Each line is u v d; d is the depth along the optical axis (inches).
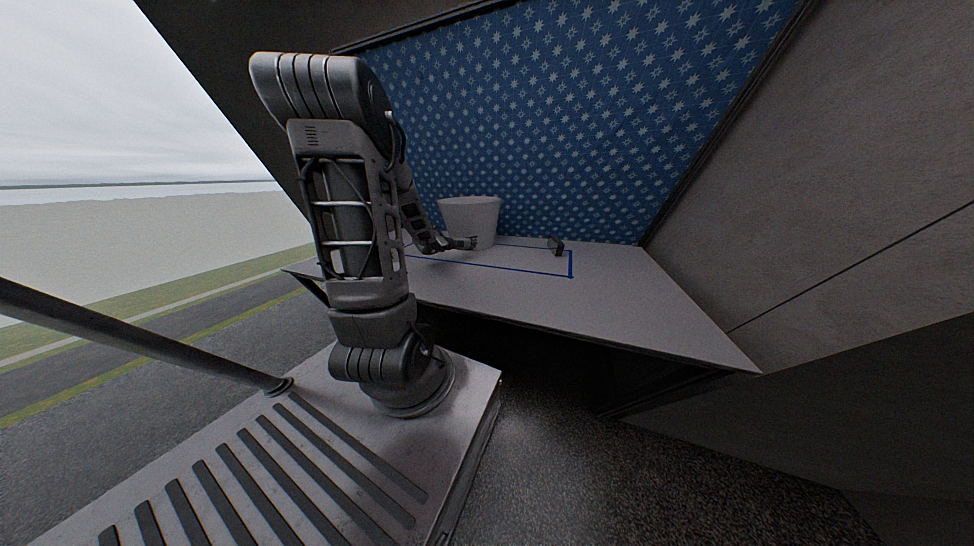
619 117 23.93
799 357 12.43
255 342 47.63
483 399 15.96
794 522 21.55
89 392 37.16
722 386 16.55
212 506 11.06
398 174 12.17
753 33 17.50
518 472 25.72
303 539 9.96
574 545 20.58
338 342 11.34
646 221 31.09
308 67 6.90
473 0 20.88
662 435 28.91
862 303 10.56
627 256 30.13
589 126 25.39
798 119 15.83
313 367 19.08
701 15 17.69
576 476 25.24
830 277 11.99
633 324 16.76
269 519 10.54
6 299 7.44
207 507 11.03
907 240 9.69
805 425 16.63
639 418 27.41
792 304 13.39
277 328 51.95
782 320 13.71
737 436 21.97
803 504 22.68
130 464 27.44
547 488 24.35
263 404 16.04
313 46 30.02
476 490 24.34
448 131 31.26
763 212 16.73
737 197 19.53
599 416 30.22
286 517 10.63
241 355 44.17
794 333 12.93
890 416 13.03
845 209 12.03
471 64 24.90
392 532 10.09
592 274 25.12
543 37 21.50
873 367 10.93
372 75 8.09
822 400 13.94
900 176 10.36
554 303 19.74
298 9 27.50
